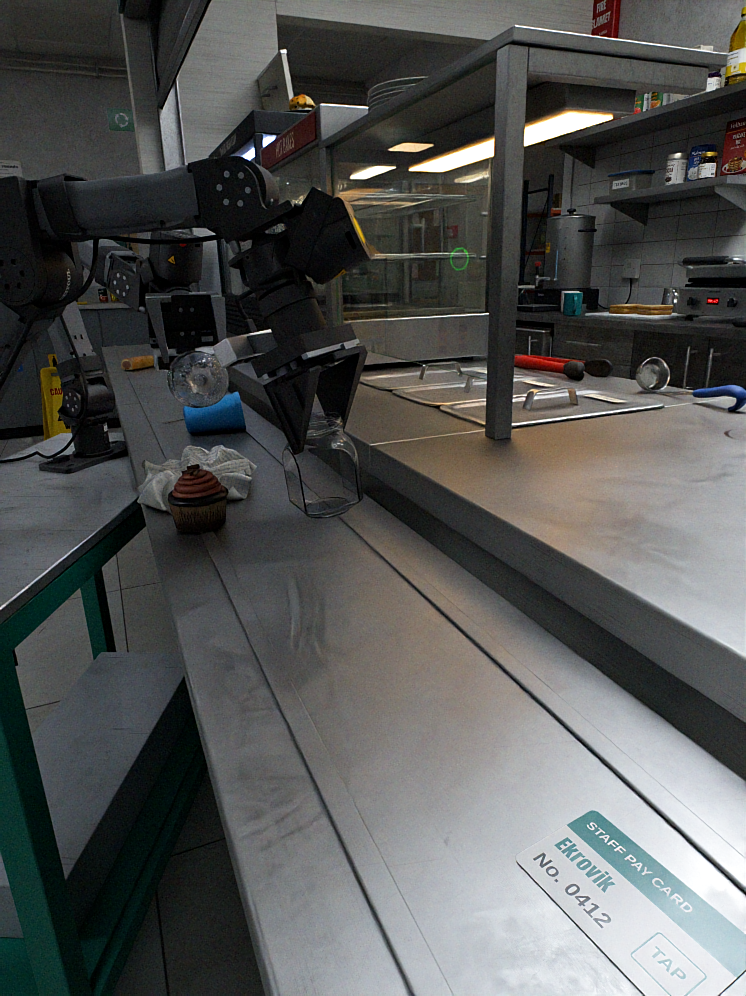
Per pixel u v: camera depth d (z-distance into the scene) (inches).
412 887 11.31
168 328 35.09
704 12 105.38
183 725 53.11
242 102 105.87
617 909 10.78
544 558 20.06
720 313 90.08
